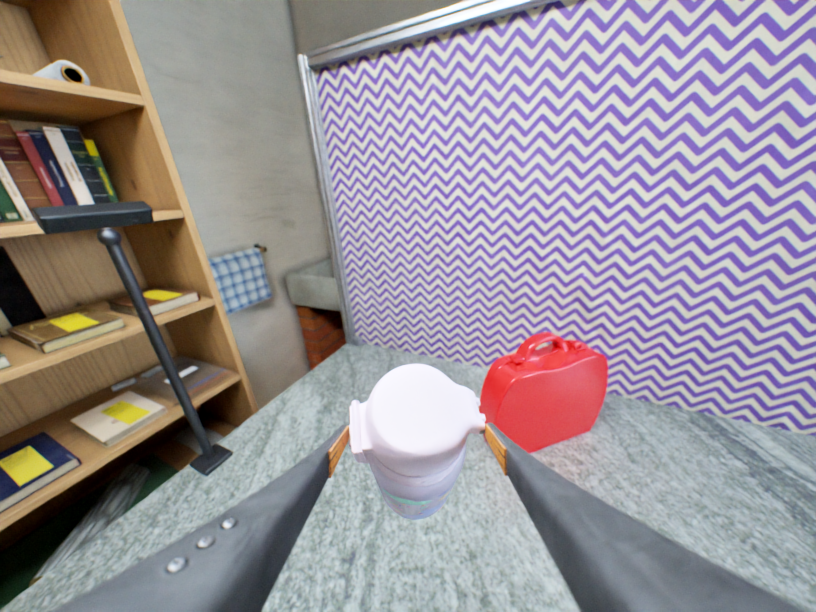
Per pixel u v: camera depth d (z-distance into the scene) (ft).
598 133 1.935
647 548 0.218
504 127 2.147
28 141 2.298
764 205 1.737
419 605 1.345
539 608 1.313
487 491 1.817
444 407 0.485
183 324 3.431
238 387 3.445
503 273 2.557
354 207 2.951
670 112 1.758
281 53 4.660
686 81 1.684
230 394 3.605
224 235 4.195
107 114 2.486
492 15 1.912
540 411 1.907
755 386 2.089
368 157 2.686
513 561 1.479
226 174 4.121
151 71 3.266
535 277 2.454
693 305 2.066
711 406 2.256
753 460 1.907
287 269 5.265
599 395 2.058
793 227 1.721
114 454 2.390
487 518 1.673
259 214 4.646
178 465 3.390
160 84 3.350
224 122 4.016
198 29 3.617
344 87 2.538
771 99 1.579
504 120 2.131
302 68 2.541
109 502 2.834
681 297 2.078
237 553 0.221
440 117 2.304
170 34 3.378
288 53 4.772
